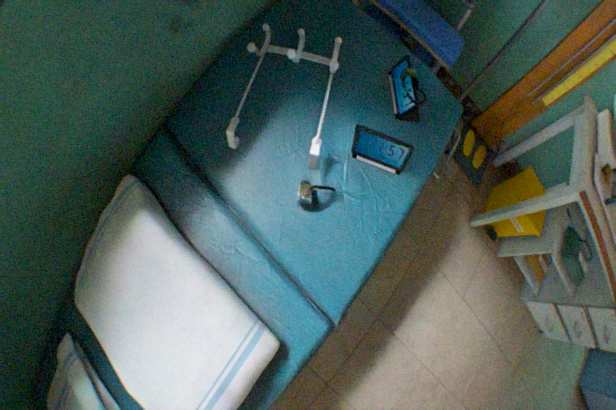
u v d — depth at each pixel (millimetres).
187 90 594
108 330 369
